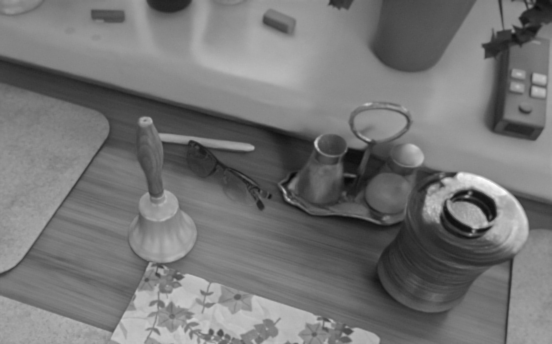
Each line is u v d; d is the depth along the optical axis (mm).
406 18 489
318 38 570
